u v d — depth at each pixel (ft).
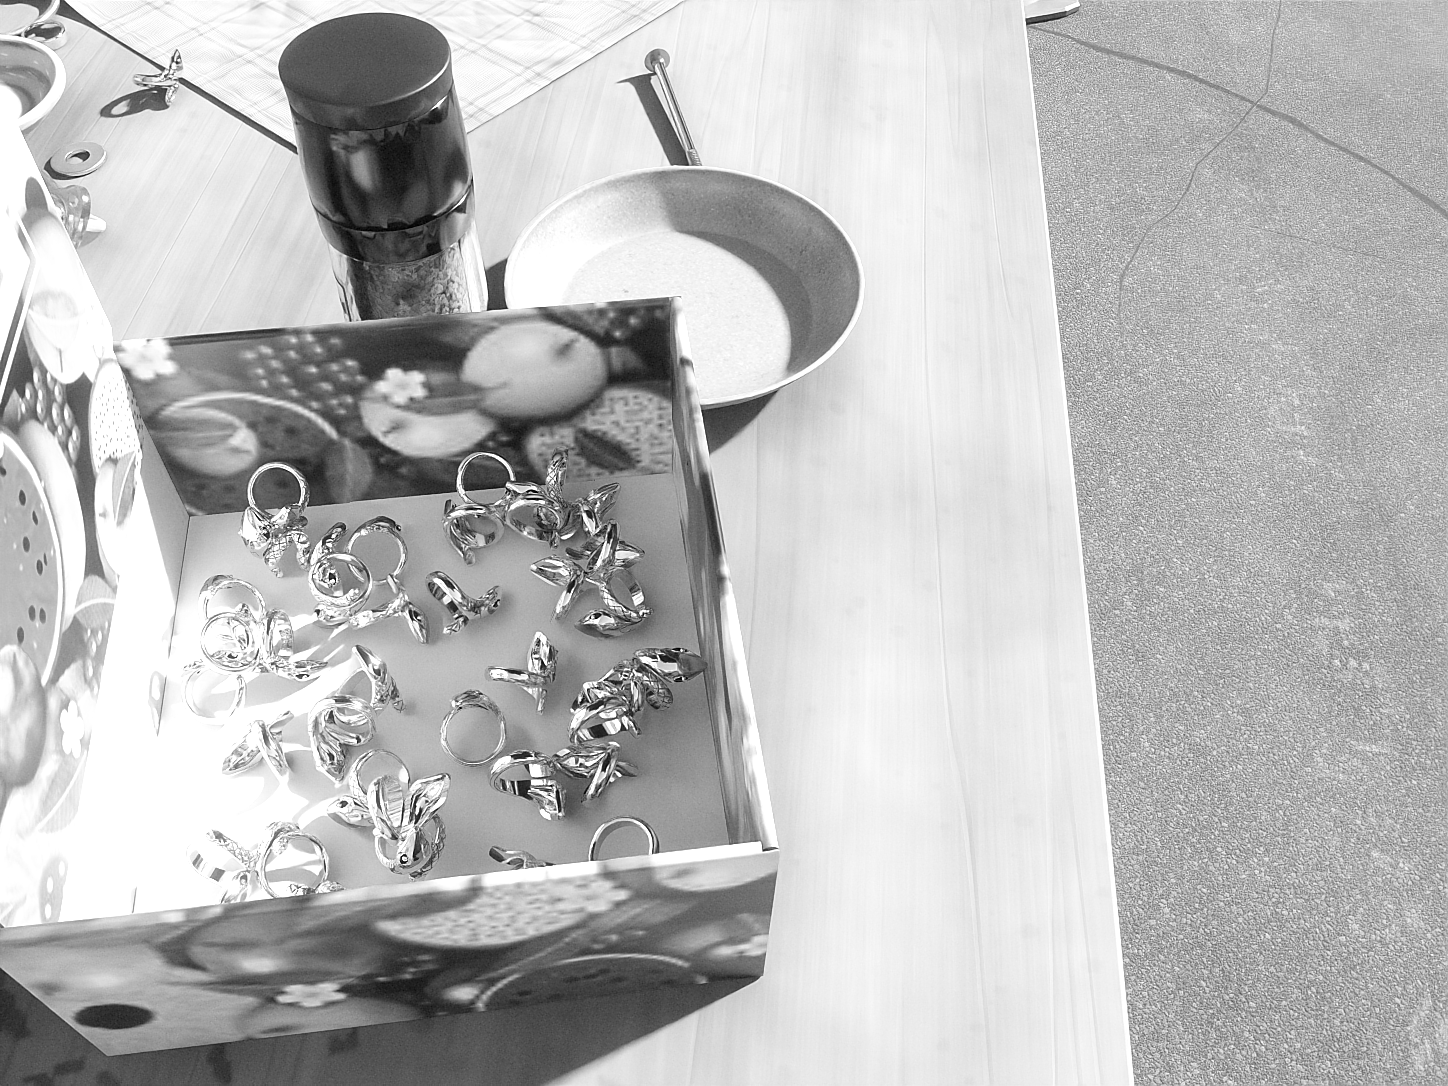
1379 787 4.737
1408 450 5.790
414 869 1.229
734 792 1.195
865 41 2.240
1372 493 5.626
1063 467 1.636
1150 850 4.567
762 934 1.137
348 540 1.479
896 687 1.430
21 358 1.101
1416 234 6.754
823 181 1.990
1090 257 6.572
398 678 1.419
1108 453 5.739
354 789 1.278
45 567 1.111
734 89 2.140
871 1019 1.204
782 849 1.308
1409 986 4.276
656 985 1.205
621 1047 1.184
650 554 1.532
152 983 1.043
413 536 1.542
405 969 1.090
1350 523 5.518
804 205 1.827
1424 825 4.644
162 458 1.469
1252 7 8.143
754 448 1.645
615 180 1.850
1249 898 4.462
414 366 1.412
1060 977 1.232
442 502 1.575
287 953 1.030
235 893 1.209
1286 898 4.464
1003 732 1.397
